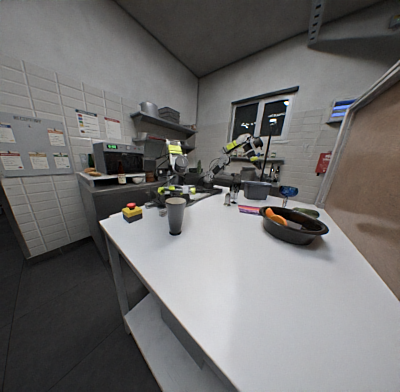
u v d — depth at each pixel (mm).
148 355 559
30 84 979
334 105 1389
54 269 1177
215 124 2507
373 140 480
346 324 216
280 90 1757
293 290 279
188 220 585
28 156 1050
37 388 544
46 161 1142
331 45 1356
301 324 217
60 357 650
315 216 649
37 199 1153
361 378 155
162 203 684
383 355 175
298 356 178
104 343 723
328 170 796
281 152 1888
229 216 648
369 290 280
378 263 332
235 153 2258
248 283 293
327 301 256
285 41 1601
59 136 1175
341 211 597
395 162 356
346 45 1286
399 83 396
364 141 540
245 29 1505
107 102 1431
